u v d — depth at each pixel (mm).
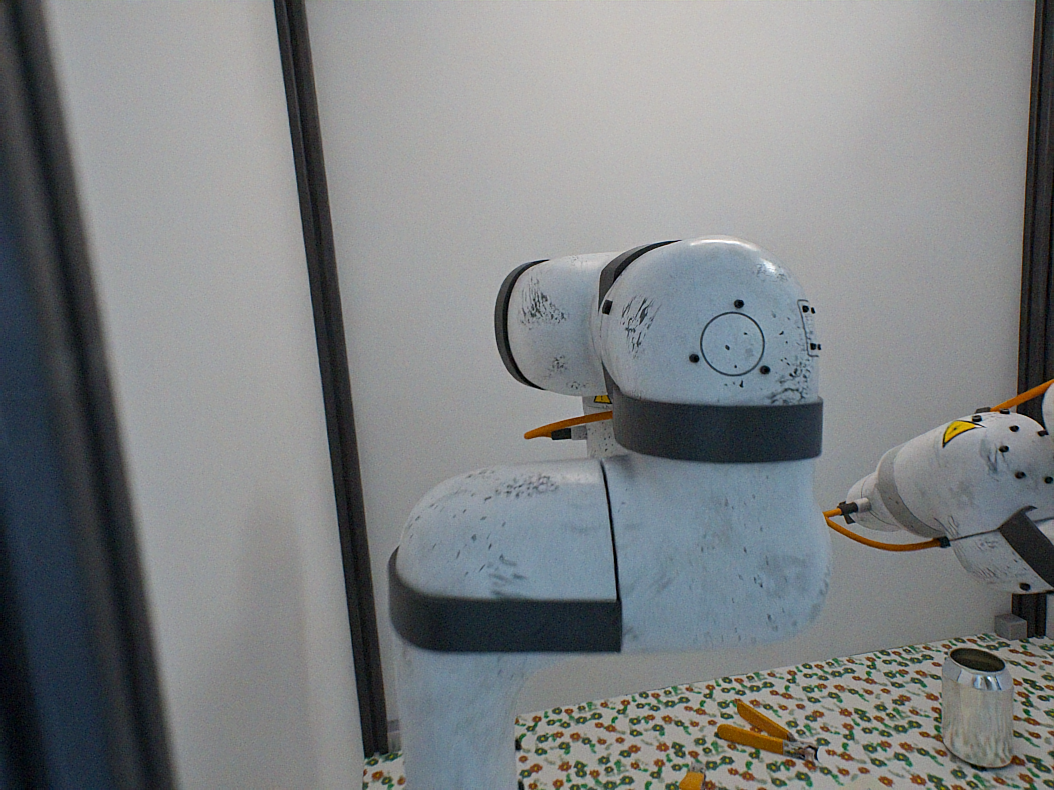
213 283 369
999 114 940
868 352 953
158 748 163
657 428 250
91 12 248
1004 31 925
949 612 1036
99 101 245
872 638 1017
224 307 387
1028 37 933
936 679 946
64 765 140
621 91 843
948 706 793
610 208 860
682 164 869
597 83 836
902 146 921
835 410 956
